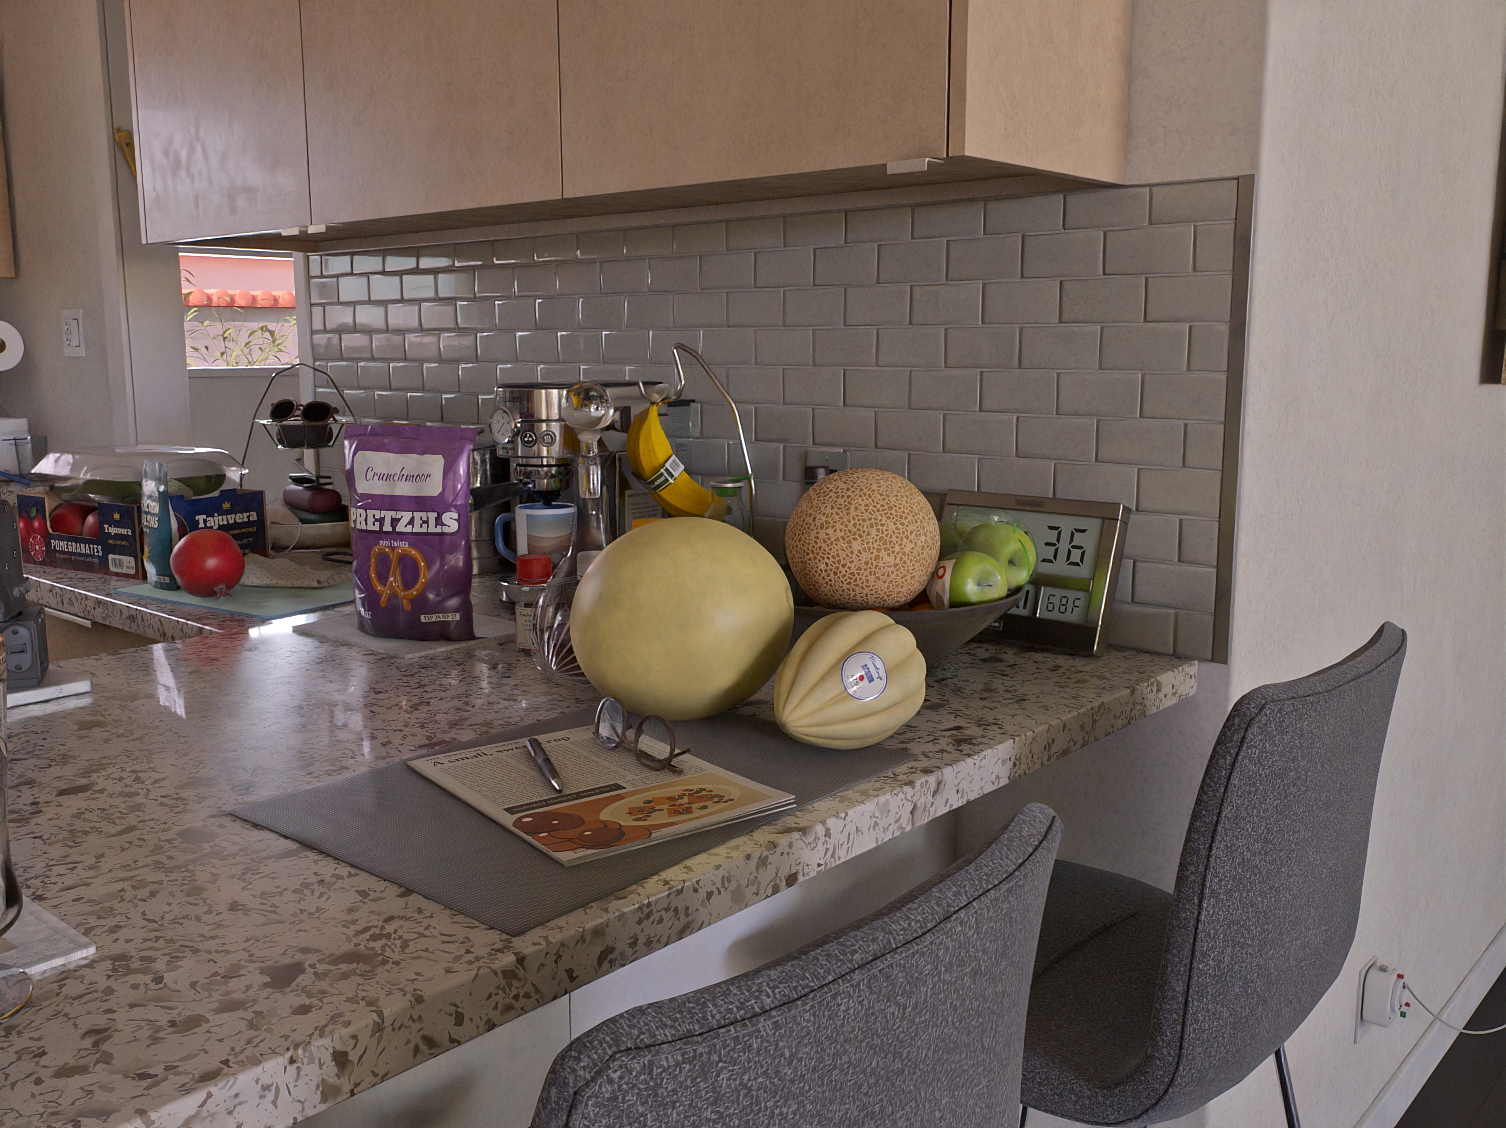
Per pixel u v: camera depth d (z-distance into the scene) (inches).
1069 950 52.45
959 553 54.84
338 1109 41.76
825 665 44.06
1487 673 93.54
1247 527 56.96
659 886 34.28
